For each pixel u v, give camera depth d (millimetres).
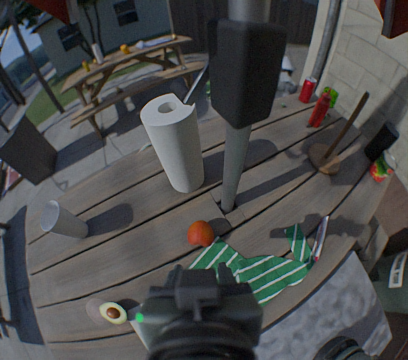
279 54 116
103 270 395
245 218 462
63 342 235
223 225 457
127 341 281
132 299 353
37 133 1386
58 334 245
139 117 1960
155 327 83
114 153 1659
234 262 398
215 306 94
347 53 664
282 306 322
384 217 863
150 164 587
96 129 1722
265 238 427
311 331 278
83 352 230
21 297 740
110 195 531
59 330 256
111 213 494
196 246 430
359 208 432
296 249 396
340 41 649
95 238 449
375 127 759
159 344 58
